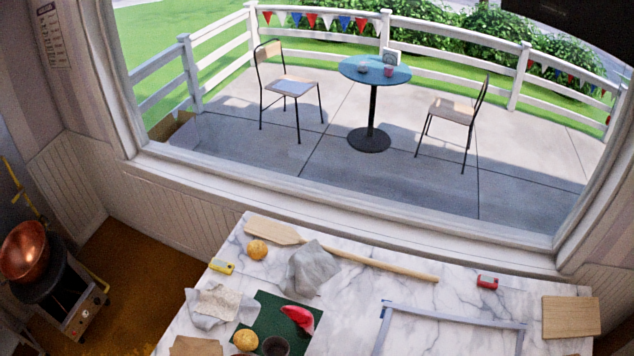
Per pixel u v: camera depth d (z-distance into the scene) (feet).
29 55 4.370
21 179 4.782
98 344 4.834
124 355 4.758
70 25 3.728
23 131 4.706
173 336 2.772
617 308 2.934
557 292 2.732
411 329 2.784
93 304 4.721
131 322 5.372
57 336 4.728
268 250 3.638
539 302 2.706
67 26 3.768
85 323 4.484
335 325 2.899
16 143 4.572
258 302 3.107
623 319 2.987
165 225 6.299
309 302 3.116
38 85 4.832
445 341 2.619
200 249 6.301
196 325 2.843
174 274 6.369
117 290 5.934
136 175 5.526
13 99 4.274
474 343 2.534
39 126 5.111
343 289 3.215
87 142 5.645
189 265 6.564
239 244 3.709
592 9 1.487
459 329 2.694
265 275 3.382
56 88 5.011
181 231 6.131
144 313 5.575
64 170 6.009
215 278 3.348
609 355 2.767
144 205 6.146
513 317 2.655
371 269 3.383
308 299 3.143
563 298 2.591
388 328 2.824
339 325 2.896
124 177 5.778
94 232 7.177
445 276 3.215
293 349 2.702
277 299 3.138
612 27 1.444
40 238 4.518
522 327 2.478
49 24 3.890
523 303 2.755
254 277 3.327
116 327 5.227
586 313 2.312
